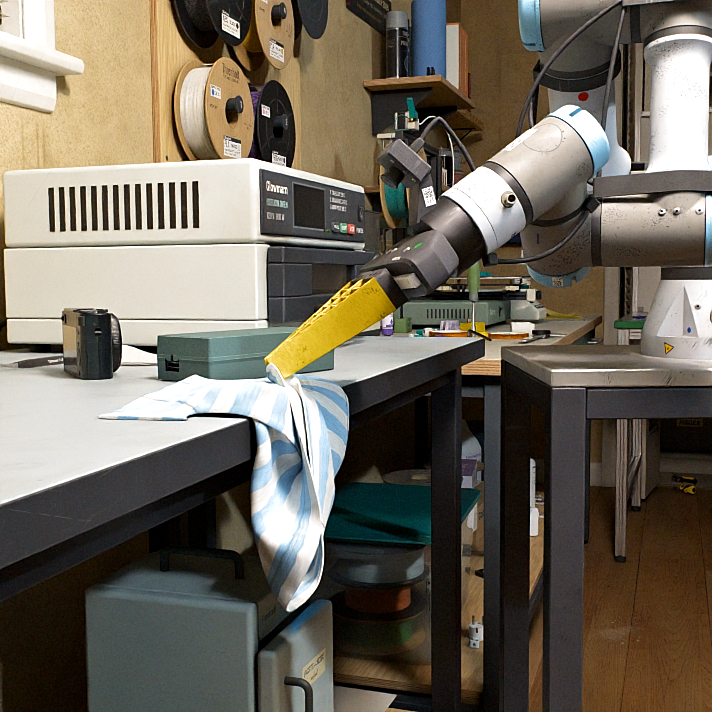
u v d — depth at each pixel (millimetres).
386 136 2375
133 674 1198
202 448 595
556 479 884
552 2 857
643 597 2663
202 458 595
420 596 1956
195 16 1755
